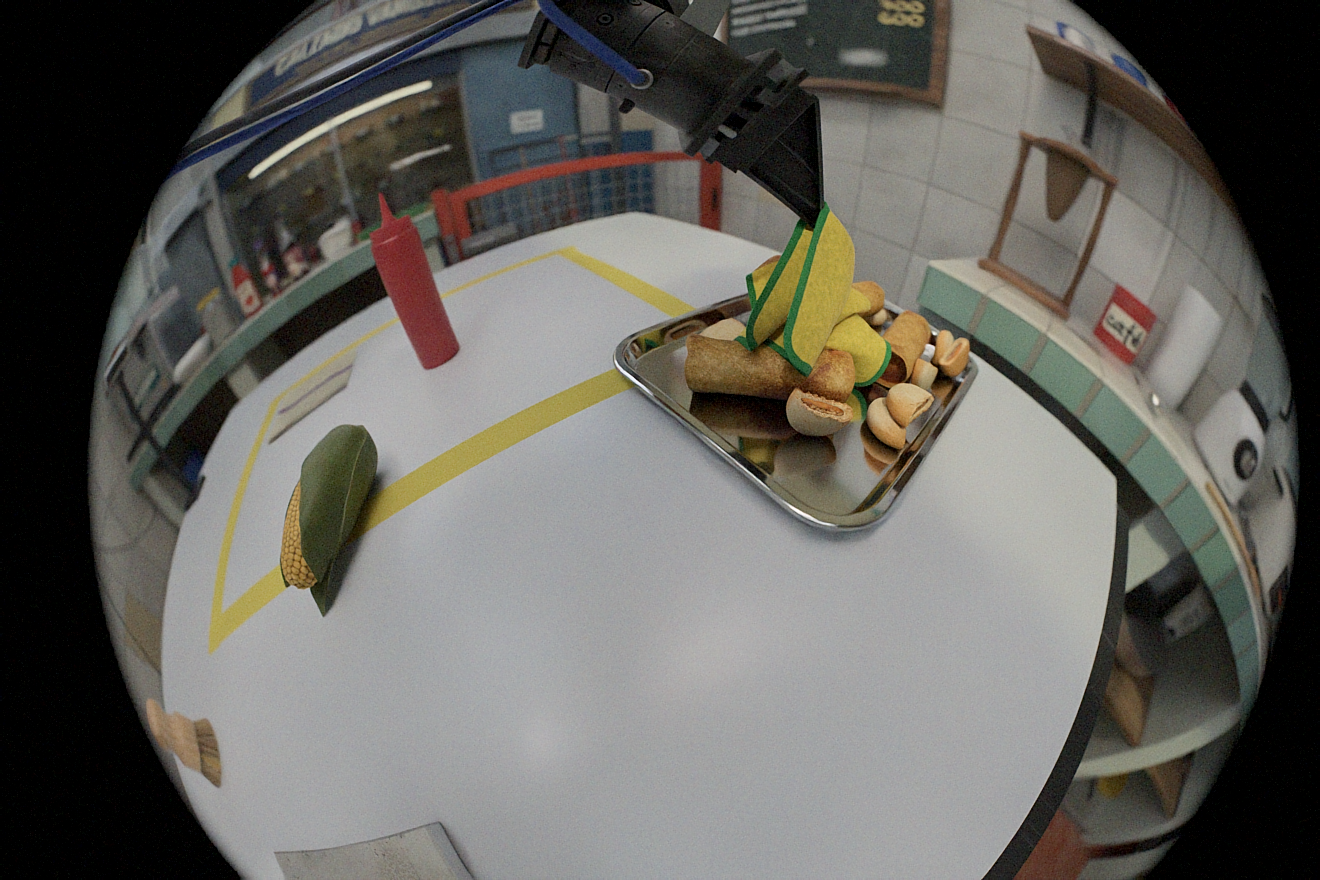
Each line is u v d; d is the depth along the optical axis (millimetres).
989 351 677
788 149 151
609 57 68
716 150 142
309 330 685
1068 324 340
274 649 118
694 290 411
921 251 694
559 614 170
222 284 839
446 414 270
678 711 141
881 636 160
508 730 128
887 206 691
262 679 100
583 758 124
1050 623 147
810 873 85
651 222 695
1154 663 226
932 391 293
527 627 164
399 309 257
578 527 203
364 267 568
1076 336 308
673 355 312
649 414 263
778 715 139
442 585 174
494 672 146
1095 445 495
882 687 143
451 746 117
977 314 368
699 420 234
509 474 227
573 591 178
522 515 207
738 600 177
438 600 168
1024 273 495
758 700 144
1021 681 129
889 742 124
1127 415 218
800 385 243
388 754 105
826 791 112
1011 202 347
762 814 108
